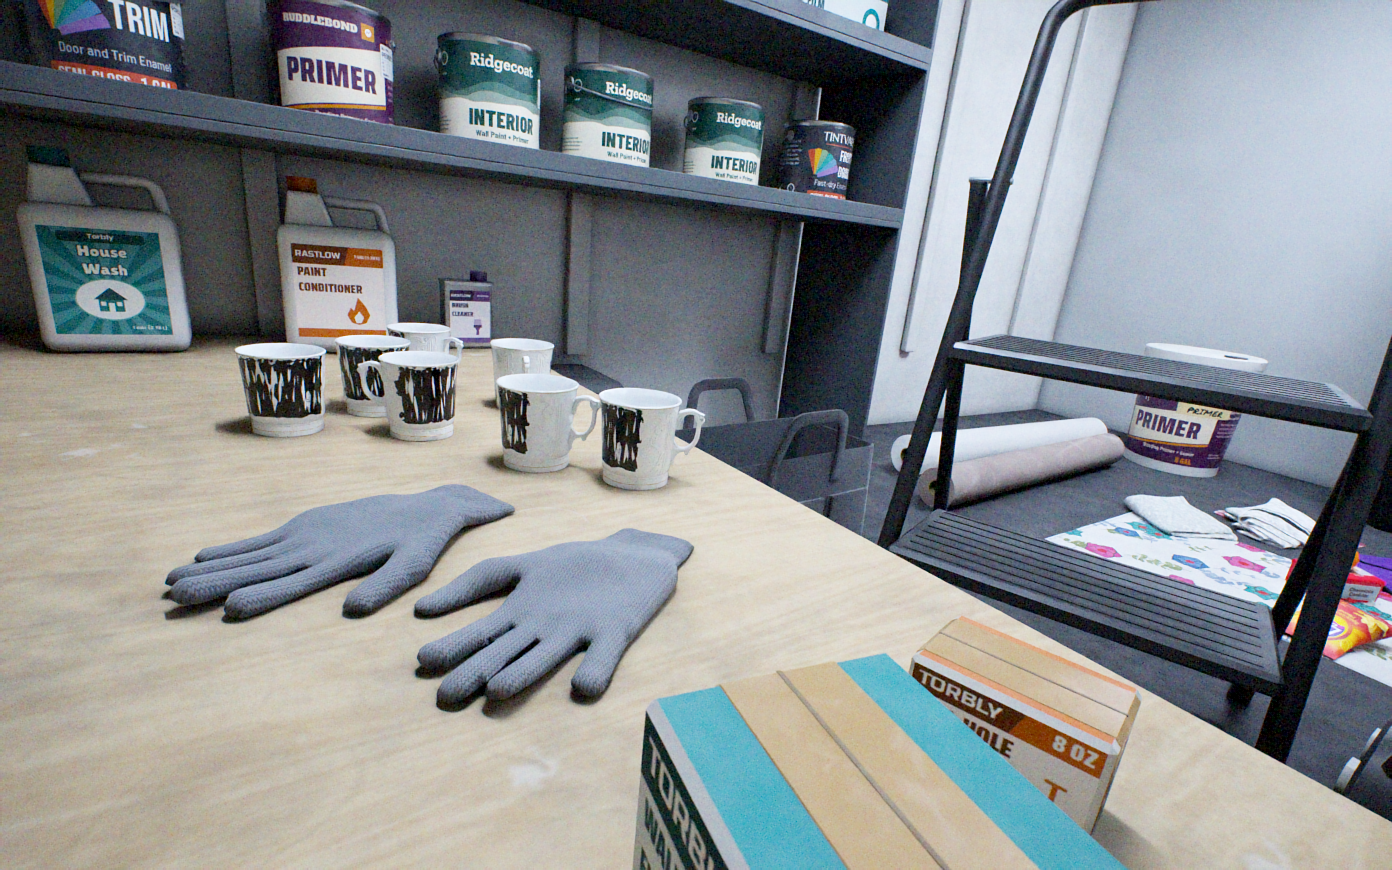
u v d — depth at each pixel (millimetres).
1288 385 711
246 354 699
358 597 429
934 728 200
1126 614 687
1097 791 282
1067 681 317
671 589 487
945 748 192
